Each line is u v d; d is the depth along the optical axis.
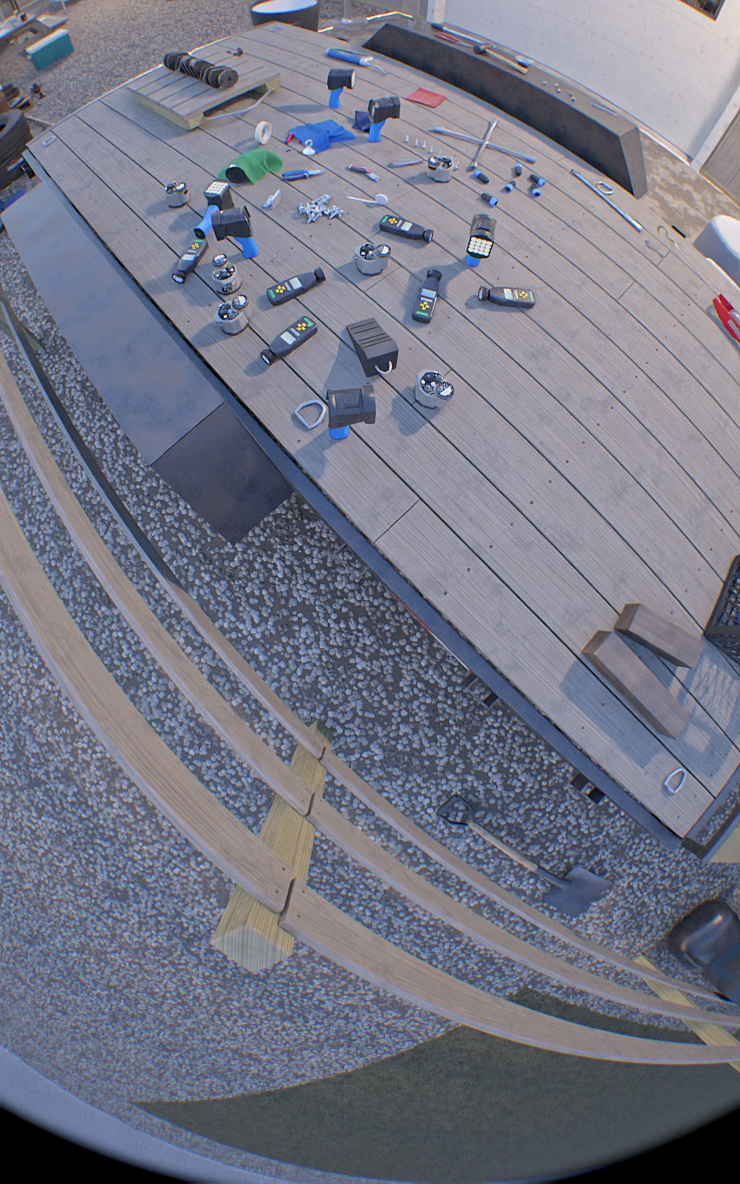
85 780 1.441
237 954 0.365
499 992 1.104
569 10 2.471
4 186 2.513
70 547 1.763
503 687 1.185
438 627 1.237
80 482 1.854
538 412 1.402
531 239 1.633
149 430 1.117
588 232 1.669
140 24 3.634
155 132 1.852
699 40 1.886
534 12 2.713
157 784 0.524
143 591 1.725
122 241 1.596
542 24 2.779
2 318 1.736
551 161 1.817
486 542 1.276
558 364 1.460
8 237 2.350
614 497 1.325
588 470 1.349
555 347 1.480
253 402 1.386
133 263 1.557
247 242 1.480
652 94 2.636
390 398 1.401
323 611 1.733
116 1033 0.773
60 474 1.151
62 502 1.032
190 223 1.620
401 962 0.458
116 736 0.542
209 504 1.240
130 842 1.361
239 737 0.897
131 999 0.955
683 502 1.325
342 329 1.471
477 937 0.698
